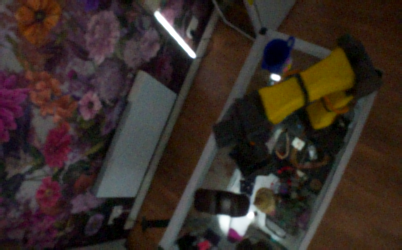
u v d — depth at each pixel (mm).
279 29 1893
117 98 1579
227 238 1392
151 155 1941
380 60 1481
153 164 2133
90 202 1681
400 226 1239
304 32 1787
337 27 1668
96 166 1622
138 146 1774
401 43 1426
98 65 1383
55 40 1134
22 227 1288
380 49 1492
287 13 1886
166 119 1944
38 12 1024
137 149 1776
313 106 656
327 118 637
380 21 1521
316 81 443
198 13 1969
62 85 1242
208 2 2028
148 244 2071
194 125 2096
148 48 1655
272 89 488
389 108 1403
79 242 1712
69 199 1518
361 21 1589
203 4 1982
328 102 548
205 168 1009
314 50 870
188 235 954
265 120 484
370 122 1447
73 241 1659
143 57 1645
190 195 996
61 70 1211
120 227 2065
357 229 1361
